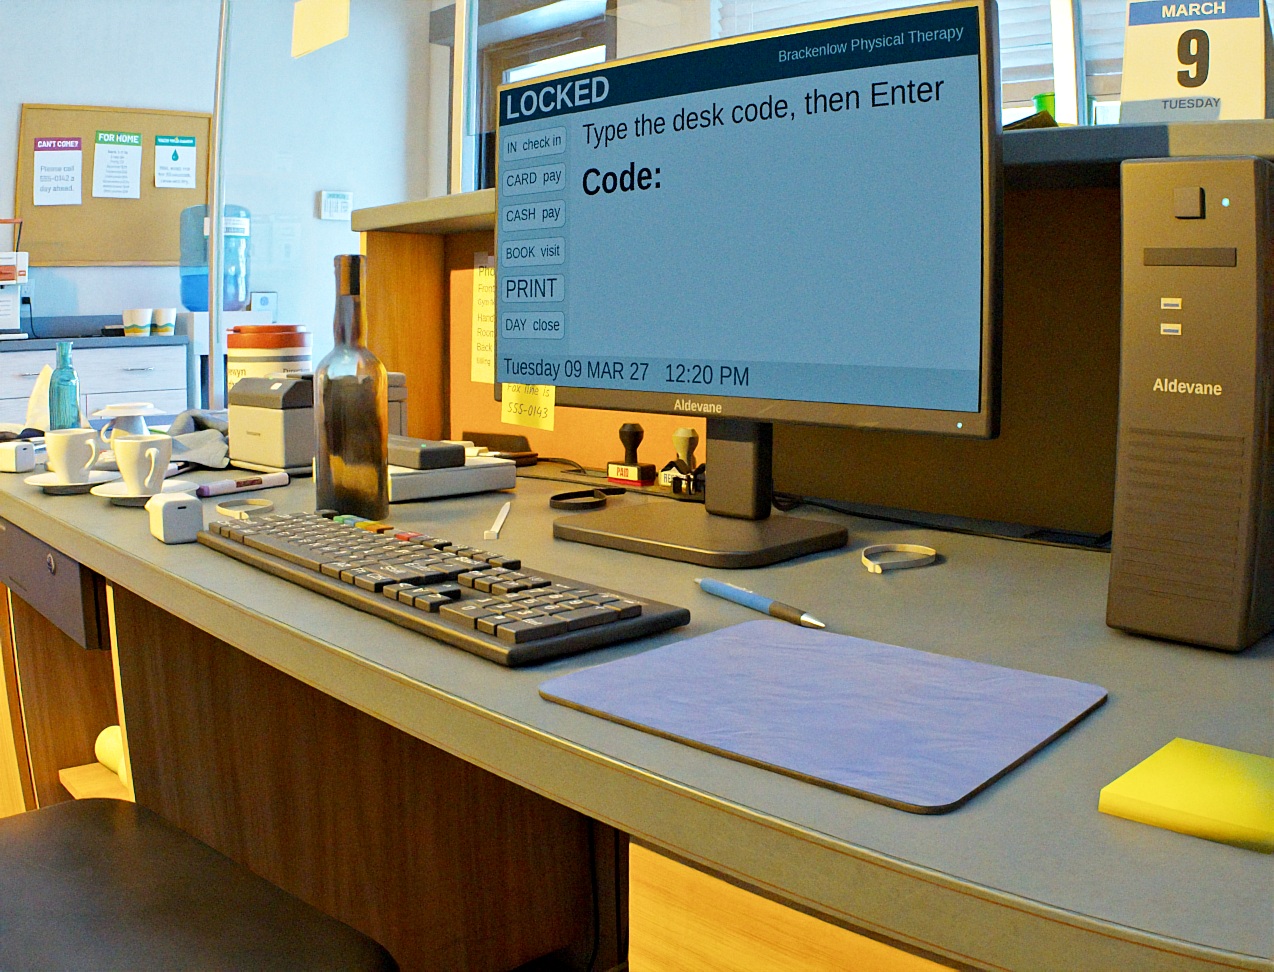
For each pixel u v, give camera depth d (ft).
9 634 4.503
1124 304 2.100
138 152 12.791
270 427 4.412
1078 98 3.302
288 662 2.233
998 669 1.928
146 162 12.887
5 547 4.180
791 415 2.974
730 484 3.309
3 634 4.481
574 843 4.925
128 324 12.007
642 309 3.296
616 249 3.349
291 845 3.903
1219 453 1.966
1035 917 1.113
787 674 1.923
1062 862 1.207
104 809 3.029
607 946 4.932
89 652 4.759
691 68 3.107
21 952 2.131
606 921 4.923
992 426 2.599
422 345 5.446
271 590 2.528
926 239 2.662
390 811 4.213
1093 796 1.389
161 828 2.968
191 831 3.612
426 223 4.850
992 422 2.598
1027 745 1.556
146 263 13.022
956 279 2.616
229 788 3.716
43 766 4.594
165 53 12.905
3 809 4.969
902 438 3.765
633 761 1.559
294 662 2.214
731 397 3.104
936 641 2.164
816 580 2.708
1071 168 2.851
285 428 4.367
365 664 2.013
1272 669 1.881
